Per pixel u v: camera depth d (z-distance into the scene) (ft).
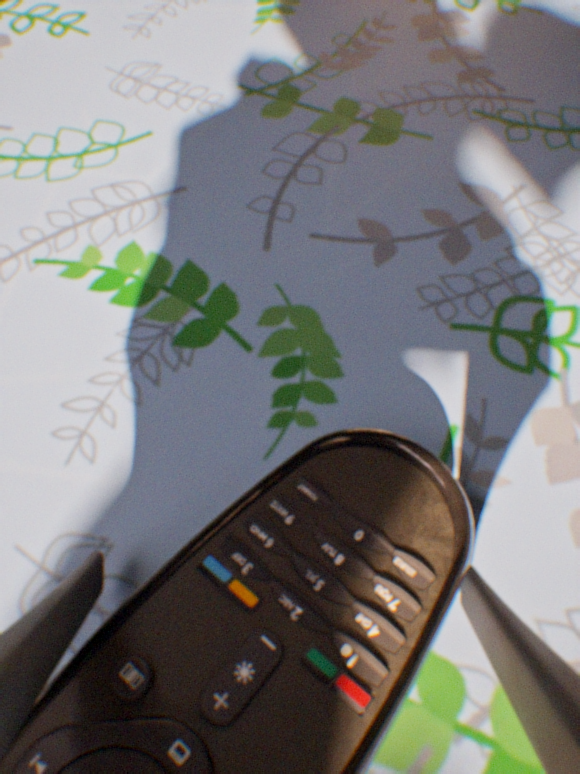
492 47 1.086
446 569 0.536
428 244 0.838
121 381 0.732
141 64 1.080
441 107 0.997
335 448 0.599
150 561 0.619
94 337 0.767
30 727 0.478
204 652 0.504
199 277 0.815
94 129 0.986
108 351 0.756
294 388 0.722
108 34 1.135
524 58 1.066
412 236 0.846
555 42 1.091
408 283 0.802
